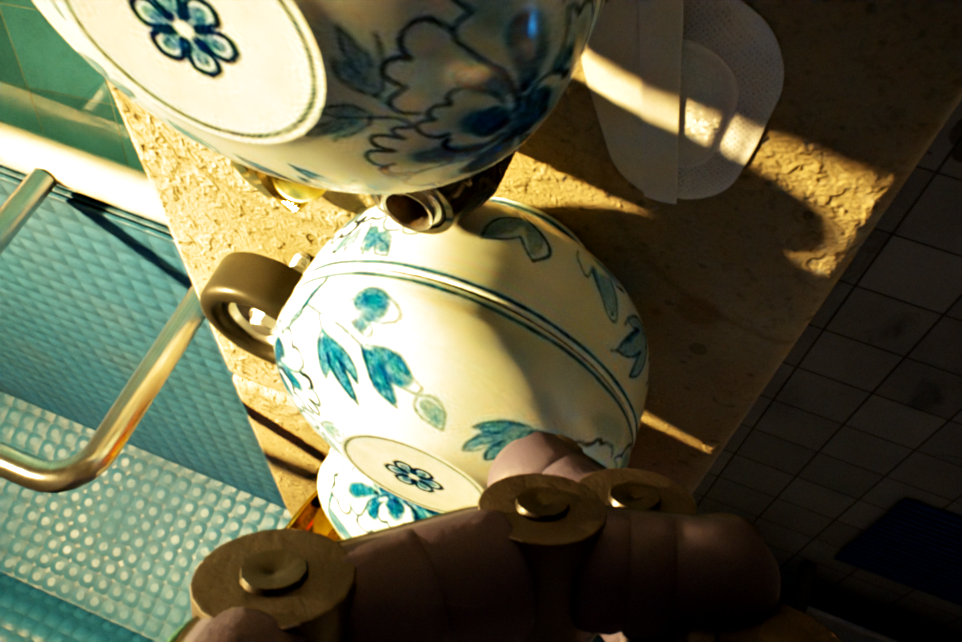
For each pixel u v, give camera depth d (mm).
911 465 1980
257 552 68
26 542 1232
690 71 256
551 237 295
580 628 75
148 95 187
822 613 2531
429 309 272
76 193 716
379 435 295
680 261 329
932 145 1294
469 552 70
